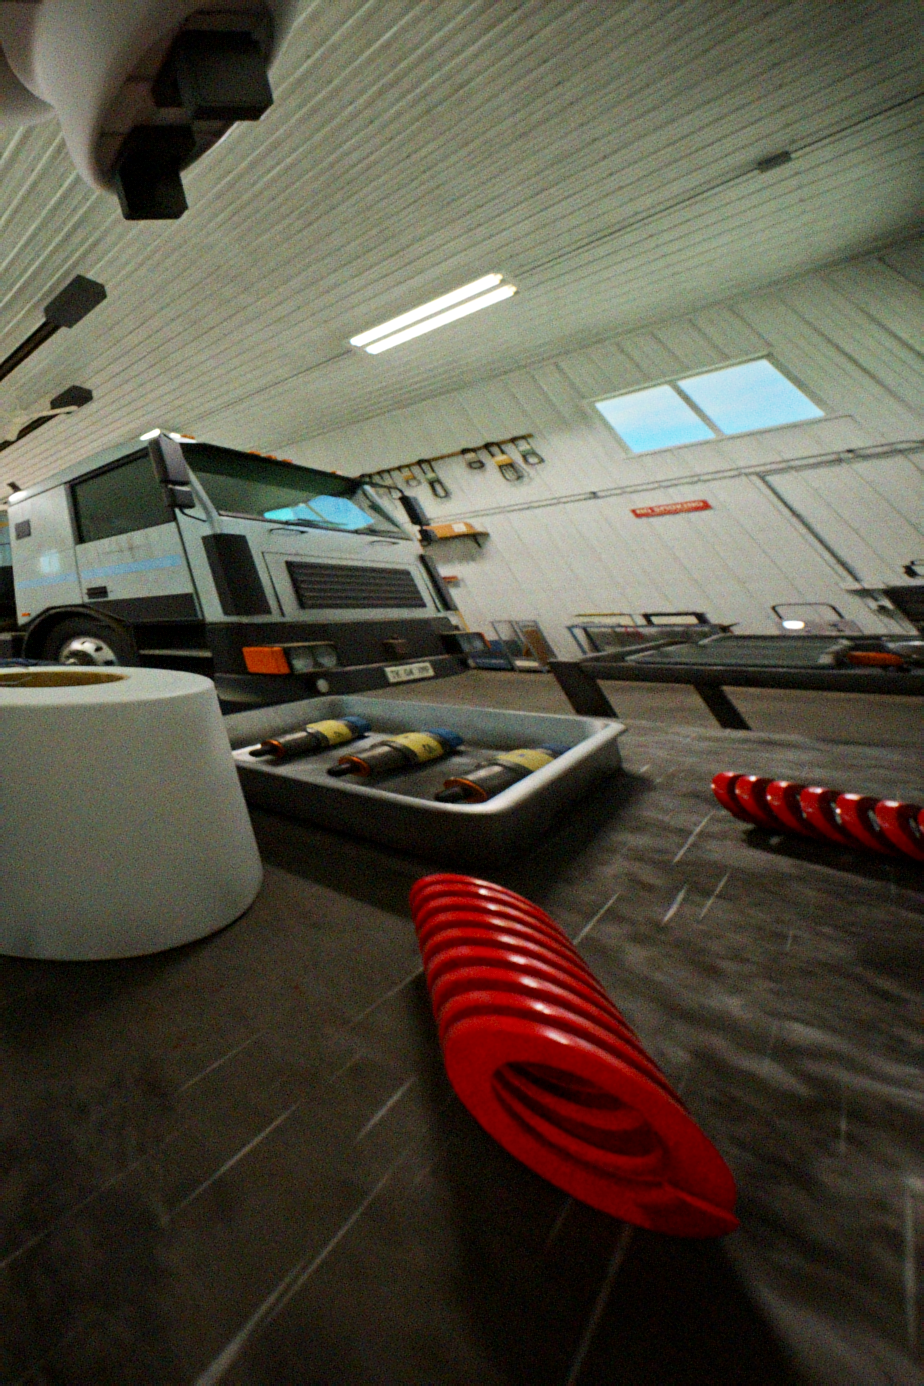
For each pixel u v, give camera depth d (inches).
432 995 3.90
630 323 193.15
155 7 4.05
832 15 93.80
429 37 95.50
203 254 150.39
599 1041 3.26
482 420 237.59
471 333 196.50
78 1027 4.31
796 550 161.61
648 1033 4.08
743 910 5.69
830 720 101.17
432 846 6.96
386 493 267.81
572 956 4.17
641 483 191.97
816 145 120.34
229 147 116.57
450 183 127.52
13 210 132.51
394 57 98.67
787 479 165.20
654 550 186.45
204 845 5.96
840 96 108.85
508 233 145.50
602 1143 3.19
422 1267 2.66
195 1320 2.48
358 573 115.29
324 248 149.31
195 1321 2.48
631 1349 2.34
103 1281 2.64
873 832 6.70
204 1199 3.00
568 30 95.00
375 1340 2.40
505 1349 2.35
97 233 140.76
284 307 176.98
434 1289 2.57
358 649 99.69
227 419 274.54
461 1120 3.42
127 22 4.22
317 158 119.90
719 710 38.39
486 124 112.75
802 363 166.47
